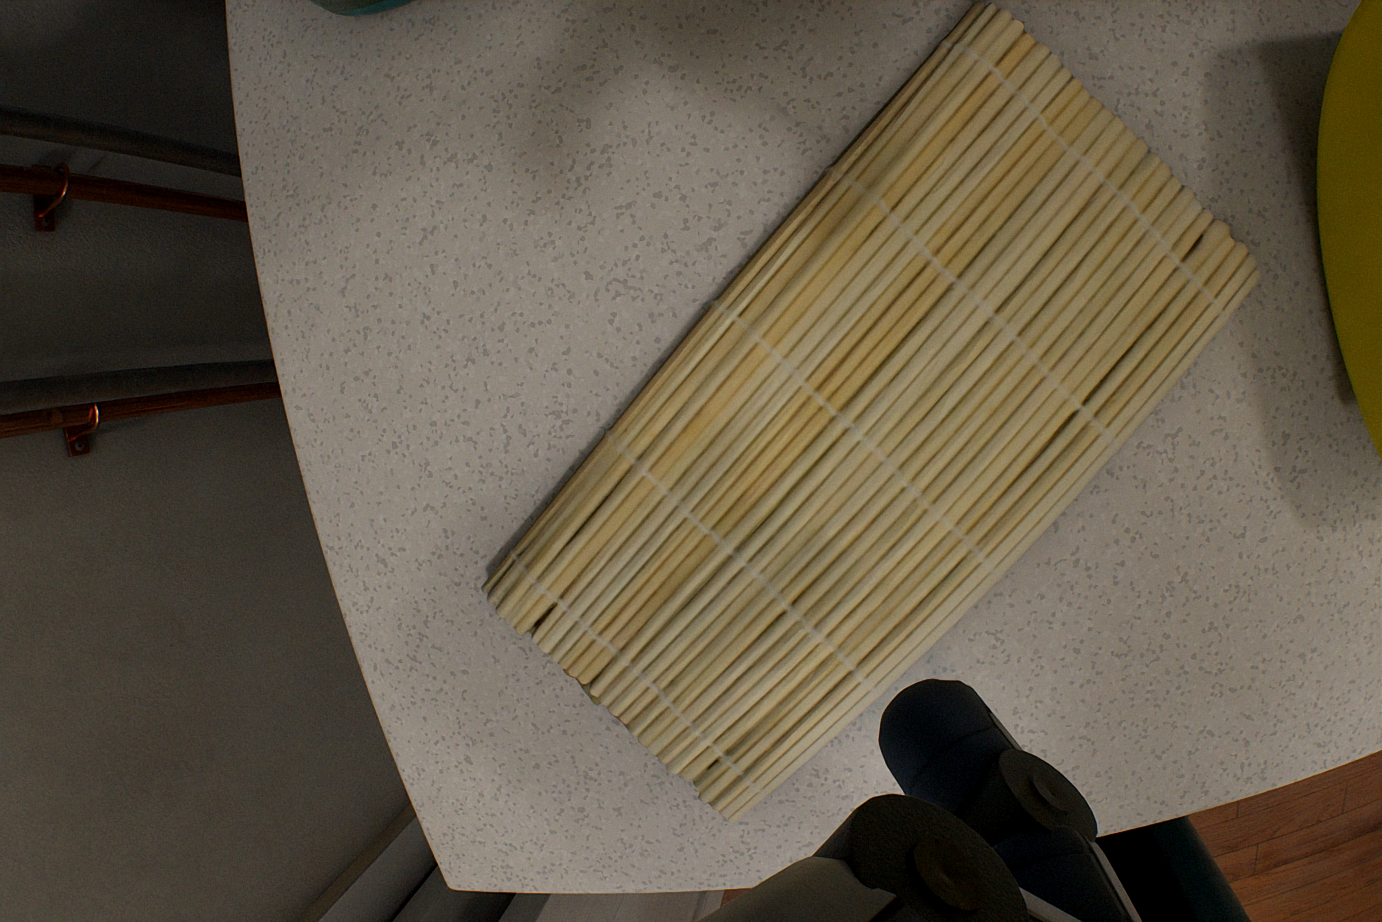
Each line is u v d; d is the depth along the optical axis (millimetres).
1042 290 188
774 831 242
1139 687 209
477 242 228
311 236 240
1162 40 176
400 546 253
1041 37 184
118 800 314
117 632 346
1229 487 194
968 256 193
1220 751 206
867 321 201
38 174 296
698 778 234
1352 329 164
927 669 222
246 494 474
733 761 229
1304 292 179
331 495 255
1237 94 173
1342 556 188
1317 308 179
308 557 525
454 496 245
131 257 394
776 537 217
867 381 206
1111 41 179
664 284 219
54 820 270
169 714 367
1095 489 203
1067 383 192
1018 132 181
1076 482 196
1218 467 194
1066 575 209
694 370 212
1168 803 212
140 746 340
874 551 211
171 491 407
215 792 384
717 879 250
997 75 178
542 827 262
